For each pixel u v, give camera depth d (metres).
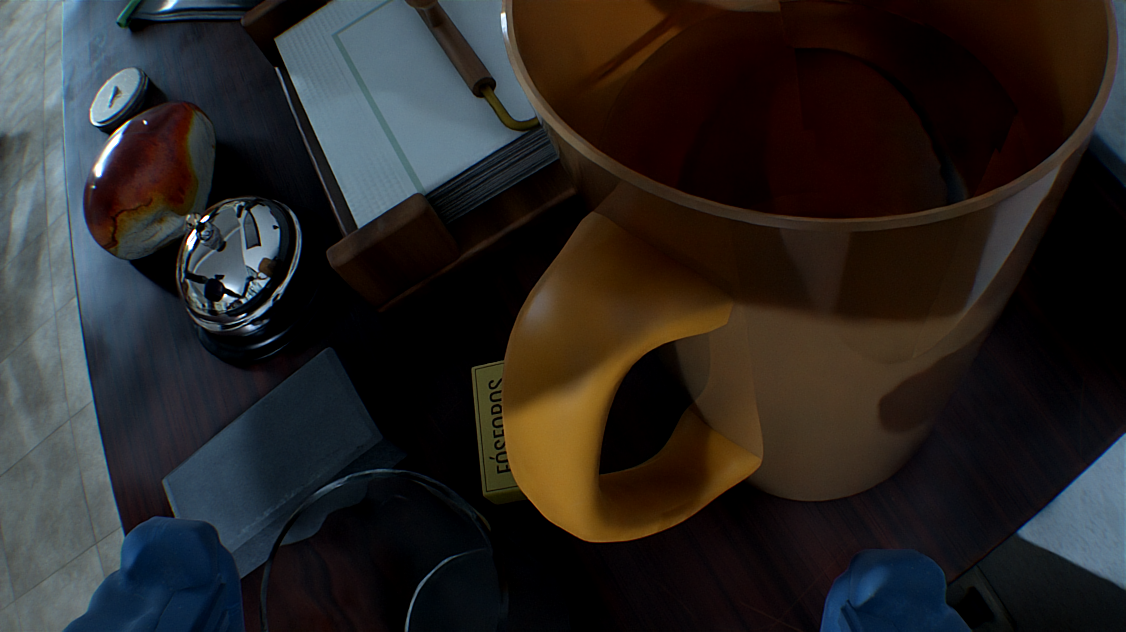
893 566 0.119
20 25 2.448
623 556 0.289
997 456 0.268
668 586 0.281
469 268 0.353
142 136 0.383
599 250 0.137
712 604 0.274
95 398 0.386
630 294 0.131
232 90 0.458
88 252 0.436
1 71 2.329
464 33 0.368
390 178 0.340
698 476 0.229
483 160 0.335
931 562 0.119
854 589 0.121
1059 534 0.492
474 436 0.324
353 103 0.366
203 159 0.415
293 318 0.363
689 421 0.242
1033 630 0.628
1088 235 0.265
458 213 0.355
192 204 0.402
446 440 0.326
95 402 0.385
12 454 1.528
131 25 0.537
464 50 0.347
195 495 0.315
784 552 0.275
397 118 0.354
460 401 0.332
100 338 0.402
